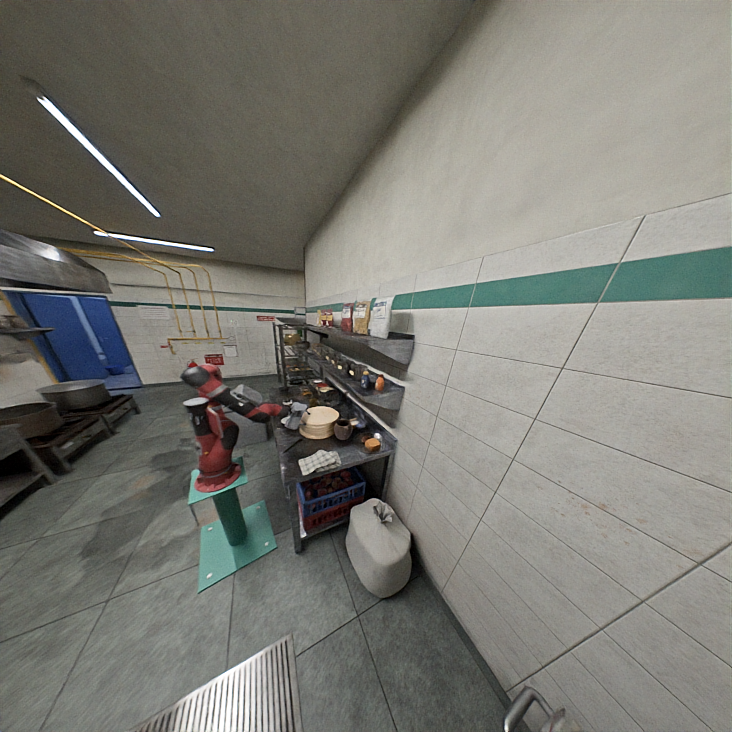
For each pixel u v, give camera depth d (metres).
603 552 0.460
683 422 0.352
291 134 0.996
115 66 0.745
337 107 0.860
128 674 0.780
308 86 0.786
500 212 0.569
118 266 2.960
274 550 1.209
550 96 0.454
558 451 0.512
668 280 0.349
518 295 0.549
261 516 1.399
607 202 0.400
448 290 0.744
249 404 0.959
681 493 0.362
